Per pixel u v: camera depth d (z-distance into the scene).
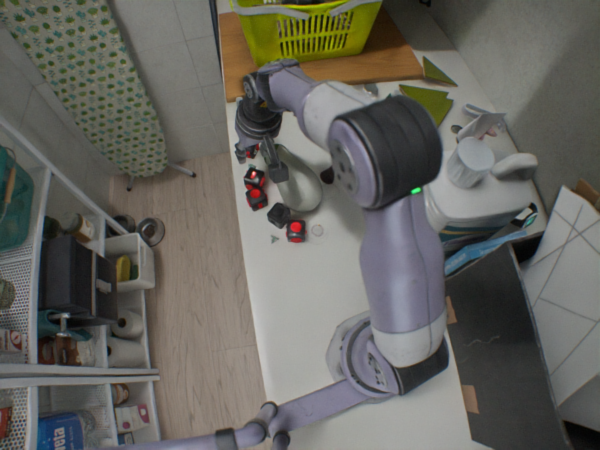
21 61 0.960
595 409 0.318
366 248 0.246
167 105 1.394
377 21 0.845
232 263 1.559
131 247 1.388
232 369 1.369
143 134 1.314
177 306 1.478
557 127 0.548
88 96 1.069
